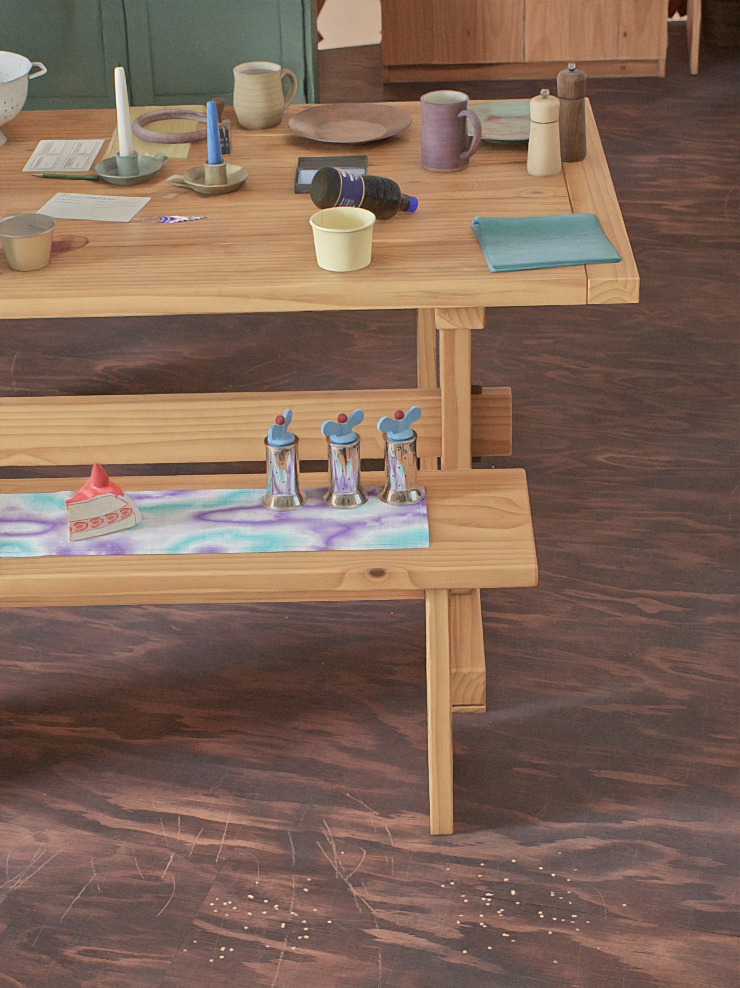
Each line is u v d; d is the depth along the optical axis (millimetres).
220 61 5438
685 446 3949
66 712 3206
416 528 2763
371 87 6044
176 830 2934
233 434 3298
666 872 2821
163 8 5372
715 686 3220
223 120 3231
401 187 3091
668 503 3750
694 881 2803
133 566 2706
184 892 2812
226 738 3132
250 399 3274
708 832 2896
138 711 3203
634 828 2909
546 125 3078
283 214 3003
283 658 3326
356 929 2735
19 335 4508
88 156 3252
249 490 2881
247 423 3289
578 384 4207
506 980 2639
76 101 5486
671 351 4338
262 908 2778
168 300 2775
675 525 3677
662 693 3207
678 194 5176
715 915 2739
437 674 2777
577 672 3266
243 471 3908
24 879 2847
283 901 2790
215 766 3069
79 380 4292
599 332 4435
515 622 3403
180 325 4532
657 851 2862
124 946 2717
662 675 3251
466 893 2794
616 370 4262
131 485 2908
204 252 2879
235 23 5389
